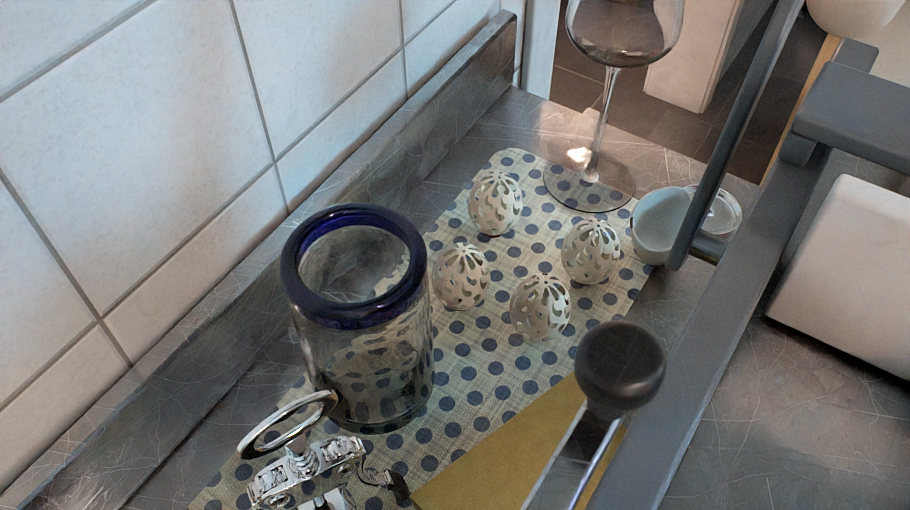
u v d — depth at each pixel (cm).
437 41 63.4
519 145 69.6
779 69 214.4
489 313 58.1
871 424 33.7
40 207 36.7
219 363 51.4
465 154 68.8
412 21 58.6
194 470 50.6
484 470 43.3
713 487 31.9
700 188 45.5
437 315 58.0
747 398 34.5
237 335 51.8
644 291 59.6
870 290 32.1
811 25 227.0
